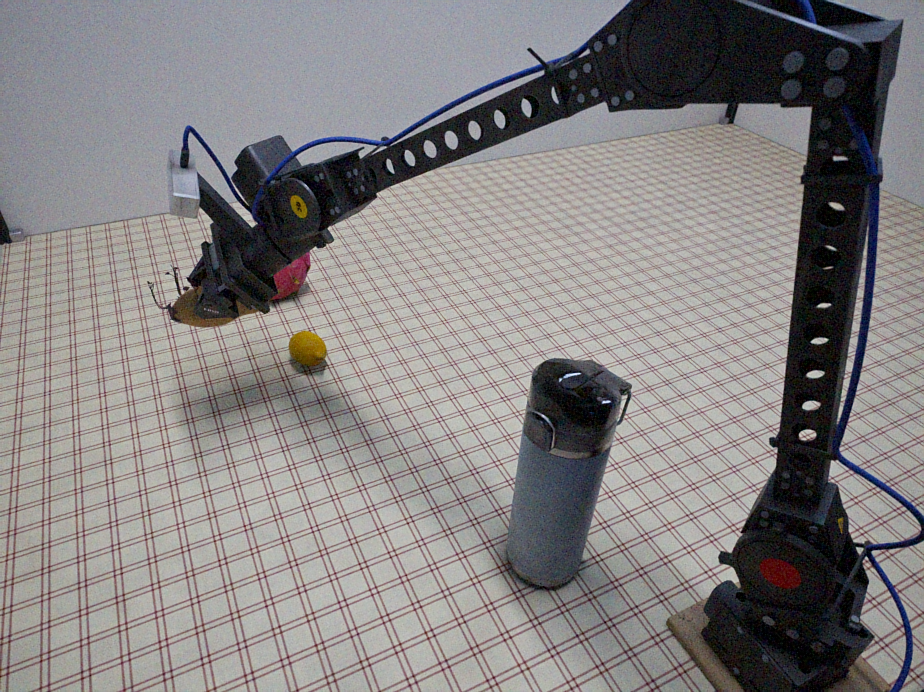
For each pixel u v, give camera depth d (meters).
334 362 0.937
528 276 1.141
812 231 0.390
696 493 0.769
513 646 0.615
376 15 1.246
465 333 1.003
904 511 0.758
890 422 0.876
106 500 0.732
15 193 1.146
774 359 0.977
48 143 1.125
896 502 0.768
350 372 0.921
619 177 1.496
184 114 1.195
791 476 0.484
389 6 1.247
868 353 0.997
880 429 0.865
